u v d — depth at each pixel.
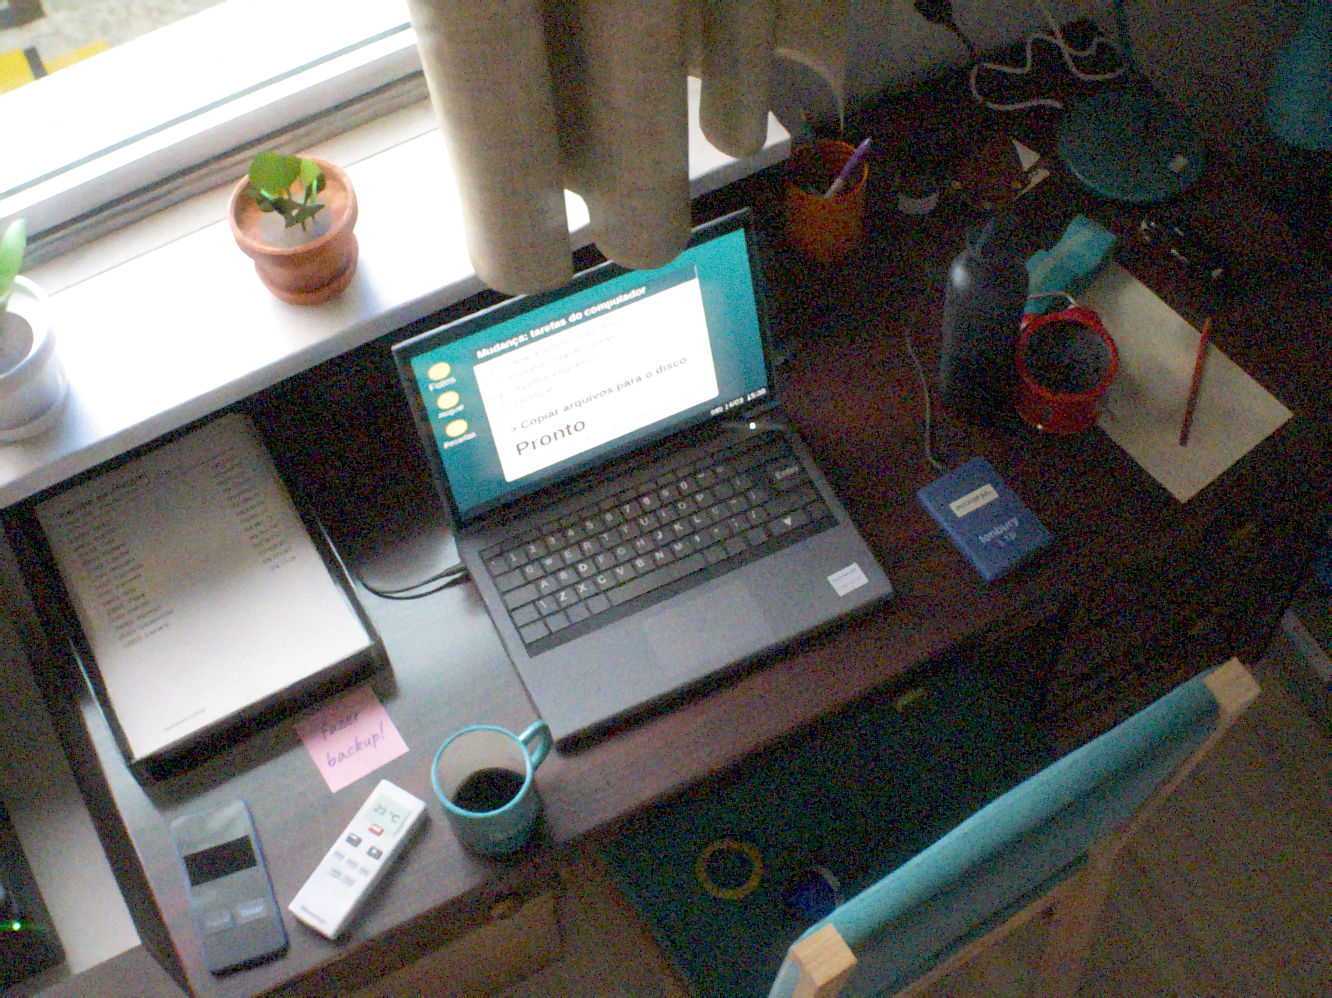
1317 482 1.896
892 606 1.656
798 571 1.658
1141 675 2.092
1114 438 1.738
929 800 1.834
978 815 1.385
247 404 1.807
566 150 1.506
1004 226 1.587
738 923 1.777
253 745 1.610
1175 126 1.923
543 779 1.582
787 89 1.932
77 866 1.692
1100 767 1.386
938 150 1.944
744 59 1.457
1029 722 1.888
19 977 1.612
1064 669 1.937
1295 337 1.795
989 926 1.782
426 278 1.625
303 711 1.626
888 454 1.742
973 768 1.847
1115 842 1.731
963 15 1.978
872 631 1.643
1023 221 1.887
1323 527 2.017
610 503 1.703
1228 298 1.822
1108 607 1.852
